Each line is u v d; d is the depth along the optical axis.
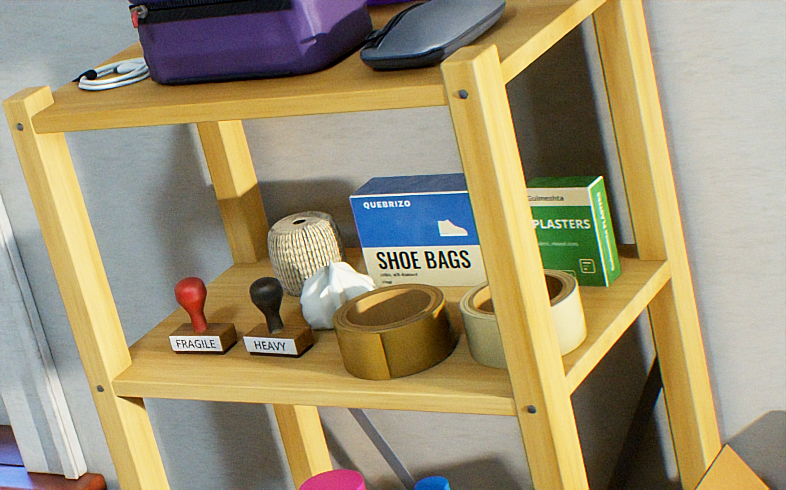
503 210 1.460
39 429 2.419
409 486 2.076
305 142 1.979
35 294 2.336
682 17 1.667
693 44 1.672
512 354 1.517
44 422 2.407
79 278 1.778
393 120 1.900
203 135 1.973
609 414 1.904
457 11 1.514
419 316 1.628
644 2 1.682
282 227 1.874
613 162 1.773
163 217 2.148
